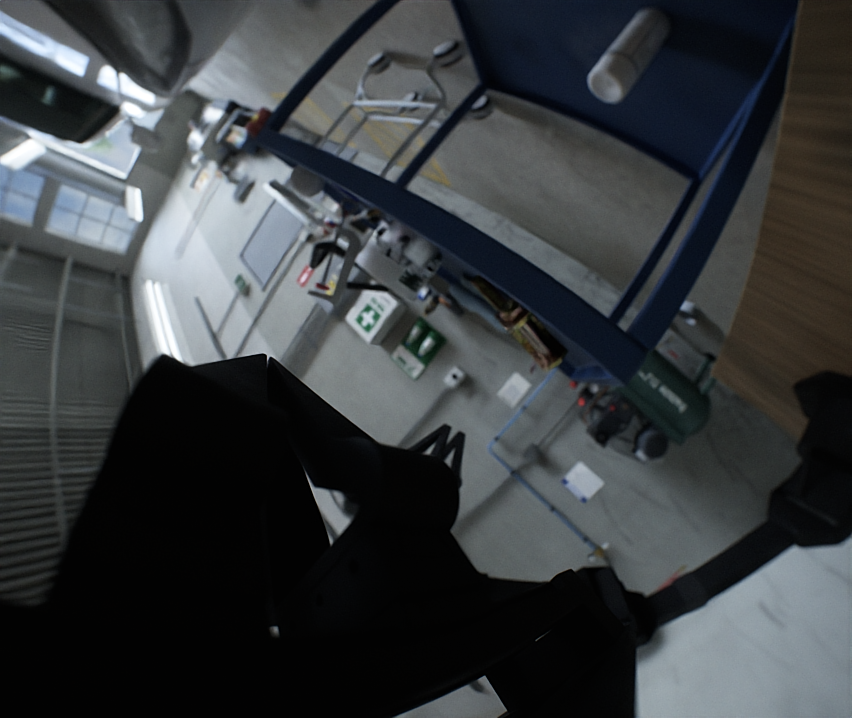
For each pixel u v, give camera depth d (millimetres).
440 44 905
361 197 321
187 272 4969
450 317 2459
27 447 2527
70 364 4072
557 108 620
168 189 6978
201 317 4382
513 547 1955
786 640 550
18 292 3831
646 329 196
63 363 3943
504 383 2193
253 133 3773
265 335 3489
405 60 1134
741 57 211
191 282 4796
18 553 1656
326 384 2943
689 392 1285
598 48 385
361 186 323
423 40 929
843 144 71
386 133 2242
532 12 397
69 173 4407
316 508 75
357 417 2728
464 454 2249
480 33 535
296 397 74
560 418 1973
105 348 5136
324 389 2947
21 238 4417
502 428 2151
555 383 2025
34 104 1172
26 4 168
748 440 1302
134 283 7068
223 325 3996
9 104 937
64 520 2136
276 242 3672
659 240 497
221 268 4285
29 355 3384
